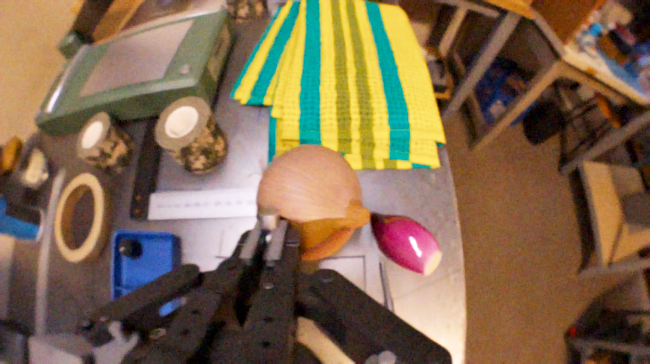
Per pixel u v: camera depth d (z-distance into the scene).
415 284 0.191
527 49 1.165
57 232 0.171
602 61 0.502
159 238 0.193
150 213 0.198
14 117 0.177
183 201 0.205
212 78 0.235
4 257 0.156
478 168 1.188
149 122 0.226
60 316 0.154
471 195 1.134
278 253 0.105
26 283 0.158
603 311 0.830
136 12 0.343
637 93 0.482
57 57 0.243
